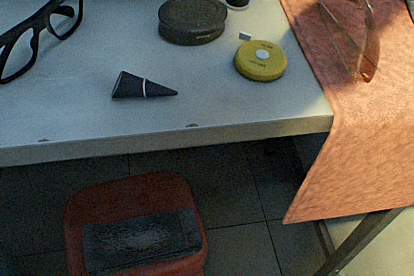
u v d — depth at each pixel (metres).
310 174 0.433
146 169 1.279
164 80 0.381
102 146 0.343
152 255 0.757
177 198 0.887
